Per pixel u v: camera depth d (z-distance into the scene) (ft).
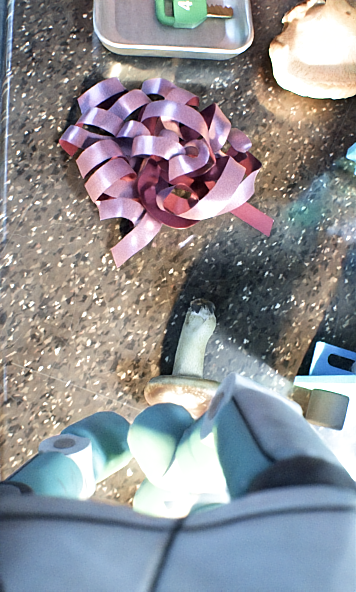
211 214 0.860
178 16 0.973
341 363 0.964
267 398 0.365
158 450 0.485
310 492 0.213
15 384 0.873
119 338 0.909
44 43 0.959
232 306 0.946
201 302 0.886
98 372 0.896
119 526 0.203
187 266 0.943
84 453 0.522
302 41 0.979
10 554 0.187
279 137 1.004
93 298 0.911
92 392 0.890
